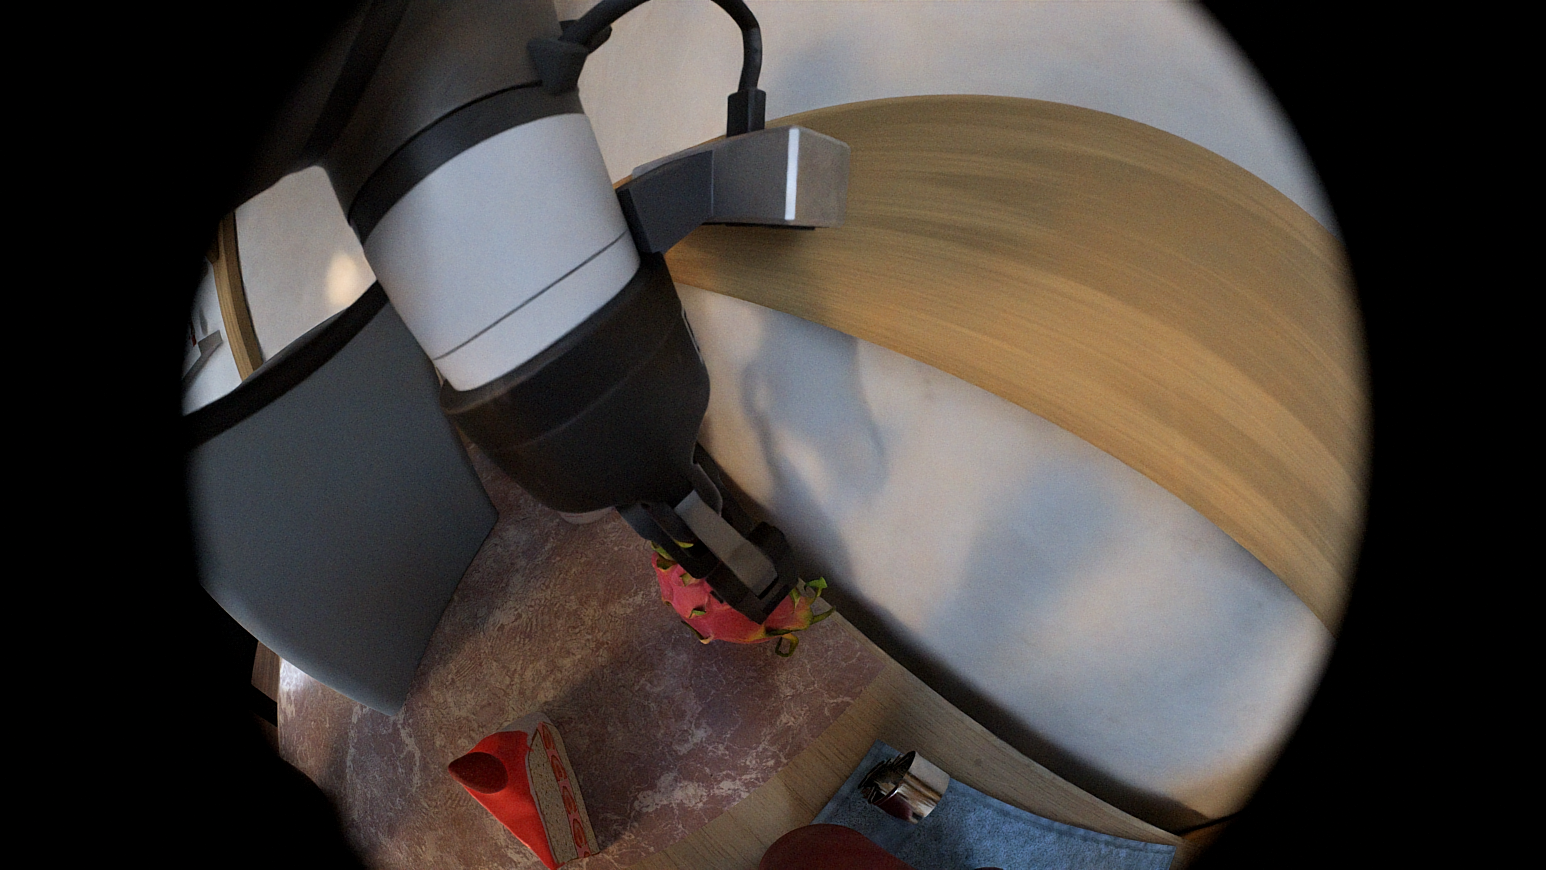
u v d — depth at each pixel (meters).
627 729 0.158
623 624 0.223
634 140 0.264
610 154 0.318
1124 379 0.058
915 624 0.230
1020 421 0.123
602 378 0.063
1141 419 0.057
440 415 0.206
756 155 0.068
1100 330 0.060
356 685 0.069
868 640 0.220
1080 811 0.072
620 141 0.287
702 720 0.170
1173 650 0.070
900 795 0.087
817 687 0.191
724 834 0.108
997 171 0.062
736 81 0.148
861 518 0.233
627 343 0.065
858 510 0.233
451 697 0.135
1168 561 0.076
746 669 0.202
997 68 0.063
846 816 0.116
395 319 0.141
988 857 0.071
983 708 0.196
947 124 0.064
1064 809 0.079
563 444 0.064
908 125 0.072
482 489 0.269
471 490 0.249
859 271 0.112
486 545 0.263
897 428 0.180
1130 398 0.058
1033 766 0.117
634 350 0.067
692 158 0.074
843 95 0.113
